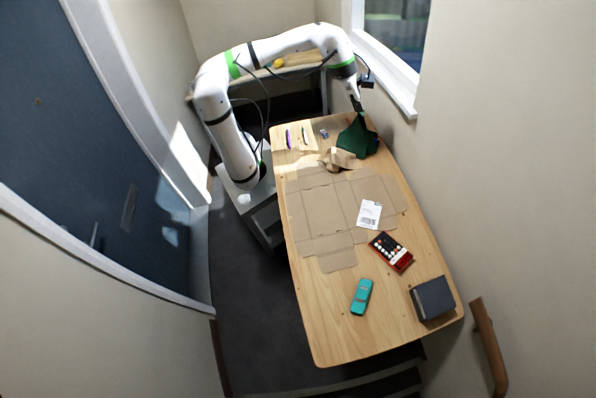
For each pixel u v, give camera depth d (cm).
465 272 65.8
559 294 28.2
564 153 25.9
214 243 160.9
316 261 77.2
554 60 21.7
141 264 93.7
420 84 68.4
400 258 74.0
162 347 65.5
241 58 67.2
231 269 149.6
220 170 122.1
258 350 117.8
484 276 55.7
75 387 18.4
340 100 178.7
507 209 44.4
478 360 56.7
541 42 22.5
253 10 162.0
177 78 138.0
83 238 54.8
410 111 76.5
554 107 25.5
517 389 34.7
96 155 69.8
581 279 23.0
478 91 44.5
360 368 111.8
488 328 44.9
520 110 34.0
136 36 75.9
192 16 143.1
